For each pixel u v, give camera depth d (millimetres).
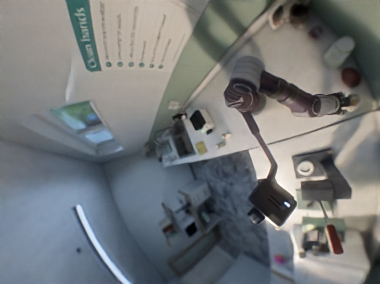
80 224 427
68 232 352
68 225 389
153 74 425
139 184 2108
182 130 1373
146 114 795
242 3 149
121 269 620
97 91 342
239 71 119
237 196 1689
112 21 132
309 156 249
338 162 149
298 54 182
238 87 141
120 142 1133
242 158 1449
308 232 136
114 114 581
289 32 163
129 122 788
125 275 592
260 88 127
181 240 2095
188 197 2032
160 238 1877
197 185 2409
